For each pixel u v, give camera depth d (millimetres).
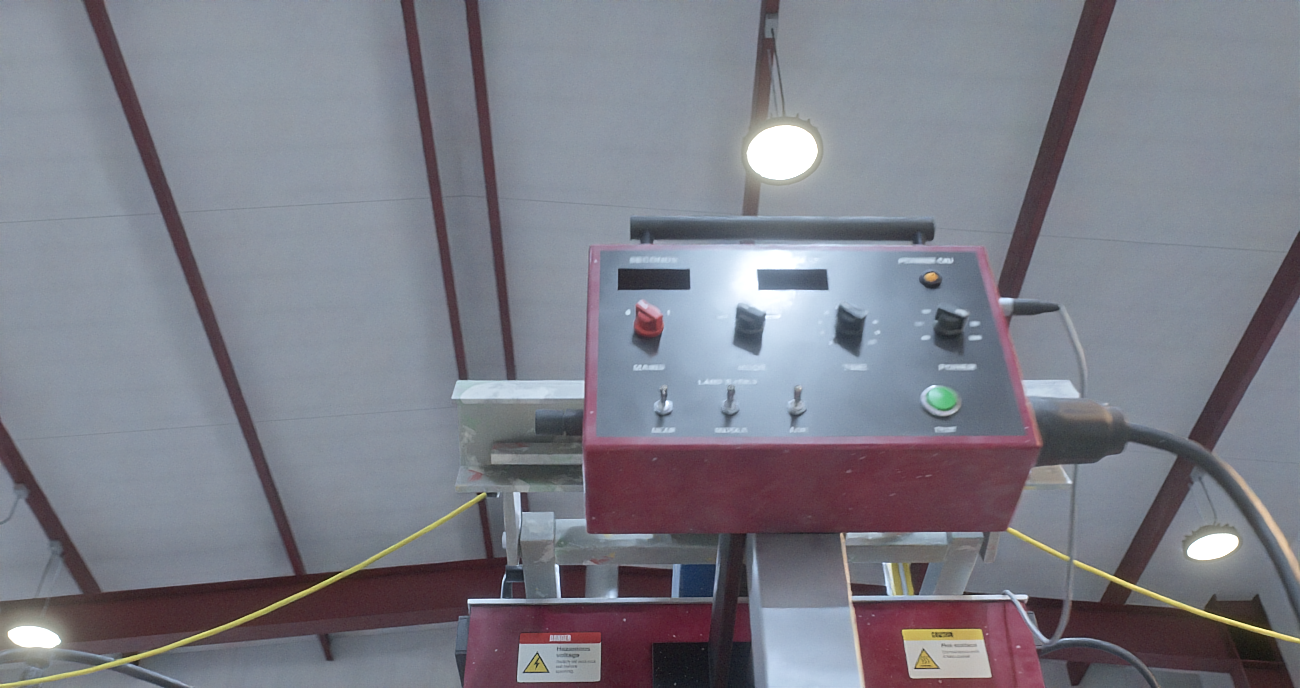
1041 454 967
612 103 6382
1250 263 6874
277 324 7475
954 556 1367
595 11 5988
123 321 7301
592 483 926
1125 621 9150
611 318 983
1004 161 6477
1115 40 5901
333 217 6917
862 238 1088
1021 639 1354
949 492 947
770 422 915
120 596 9010
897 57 6057
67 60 5993
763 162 5357
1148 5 5753
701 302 998
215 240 6934
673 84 6268
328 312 7453
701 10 5942
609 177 6748
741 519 966
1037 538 8953
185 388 7787
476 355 7894
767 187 6720
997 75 6092
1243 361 7266
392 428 8322
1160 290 7073
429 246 7164
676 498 943
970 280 1024
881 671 1323
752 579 993
